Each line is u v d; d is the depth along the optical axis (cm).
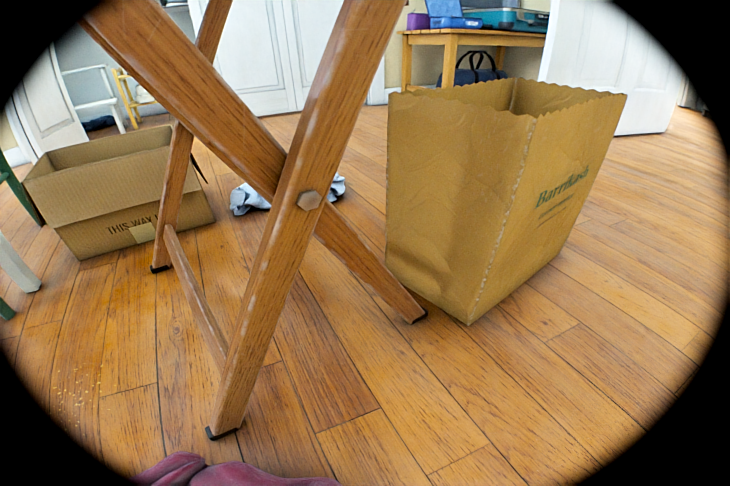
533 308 49.7
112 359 43.2
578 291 52.3
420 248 48.5
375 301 52.6
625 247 62.2
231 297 54.5
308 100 18.9
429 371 41.1
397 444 33.0
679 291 50.1
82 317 50.5
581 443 30.9
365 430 34.6
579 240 65.1
